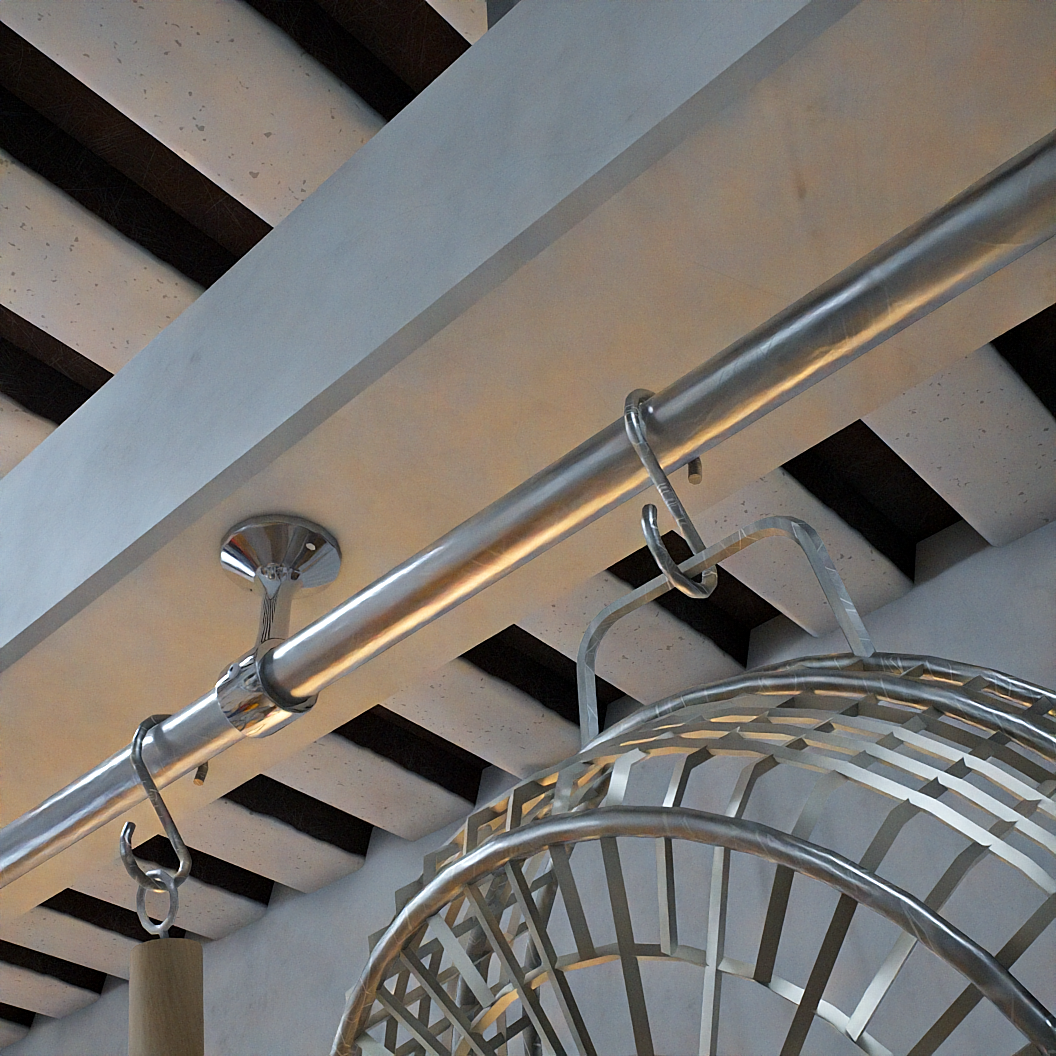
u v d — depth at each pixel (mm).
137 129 921
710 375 352
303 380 459
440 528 491
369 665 556
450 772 1554
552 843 225
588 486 374
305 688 444
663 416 359
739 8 367
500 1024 334
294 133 870
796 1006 1151
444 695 1378
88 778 505
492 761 1482
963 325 422
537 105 428
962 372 1049
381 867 1643
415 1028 245
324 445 456
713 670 1356
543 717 1418
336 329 459
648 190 380
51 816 516
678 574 333
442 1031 308
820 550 311
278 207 914
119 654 546
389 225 467
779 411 449
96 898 1806
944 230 315
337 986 1599
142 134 924
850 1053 1096
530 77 441
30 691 564
